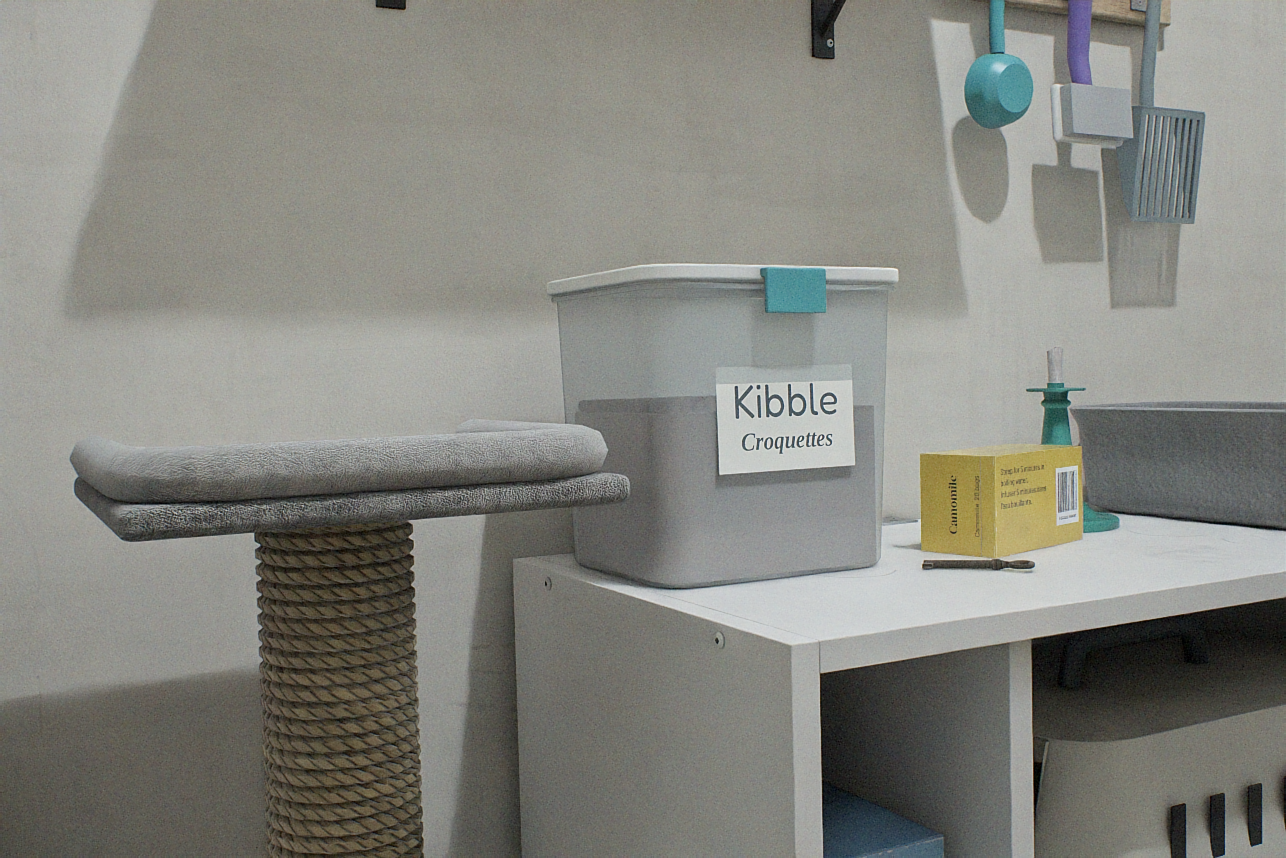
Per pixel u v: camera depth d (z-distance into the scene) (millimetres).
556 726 933
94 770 871
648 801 809
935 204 1207
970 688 776
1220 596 817
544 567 946
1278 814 924
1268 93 1429
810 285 844
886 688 848
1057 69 1276
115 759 877
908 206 1191
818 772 671
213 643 906
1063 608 752
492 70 993
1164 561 899
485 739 1006
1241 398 1421
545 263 1019
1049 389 1081
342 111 939
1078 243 1296
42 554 852
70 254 855
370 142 950
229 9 899
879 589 816
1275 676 1026
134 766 883
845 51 1152
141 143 875
